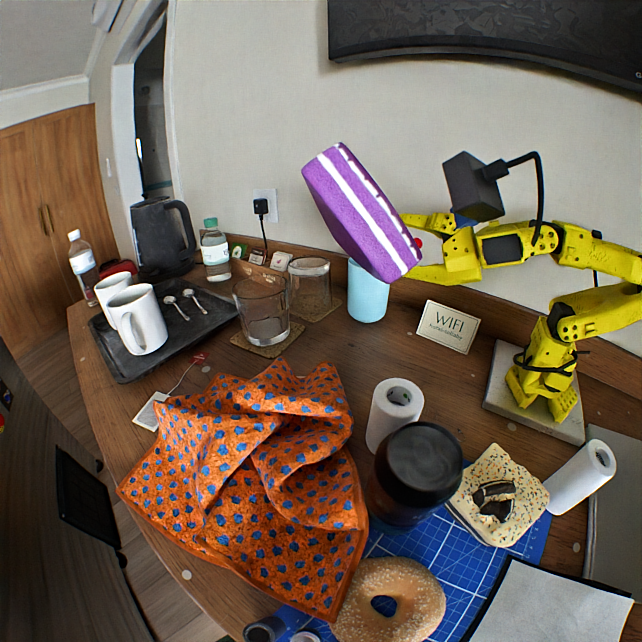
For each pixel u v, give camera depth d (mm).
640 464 133
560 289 299
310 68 345
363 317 415
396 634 86
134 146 1221
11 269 1131
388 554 155
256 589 132
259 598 126
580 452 143
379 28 203
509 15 100
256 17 304
